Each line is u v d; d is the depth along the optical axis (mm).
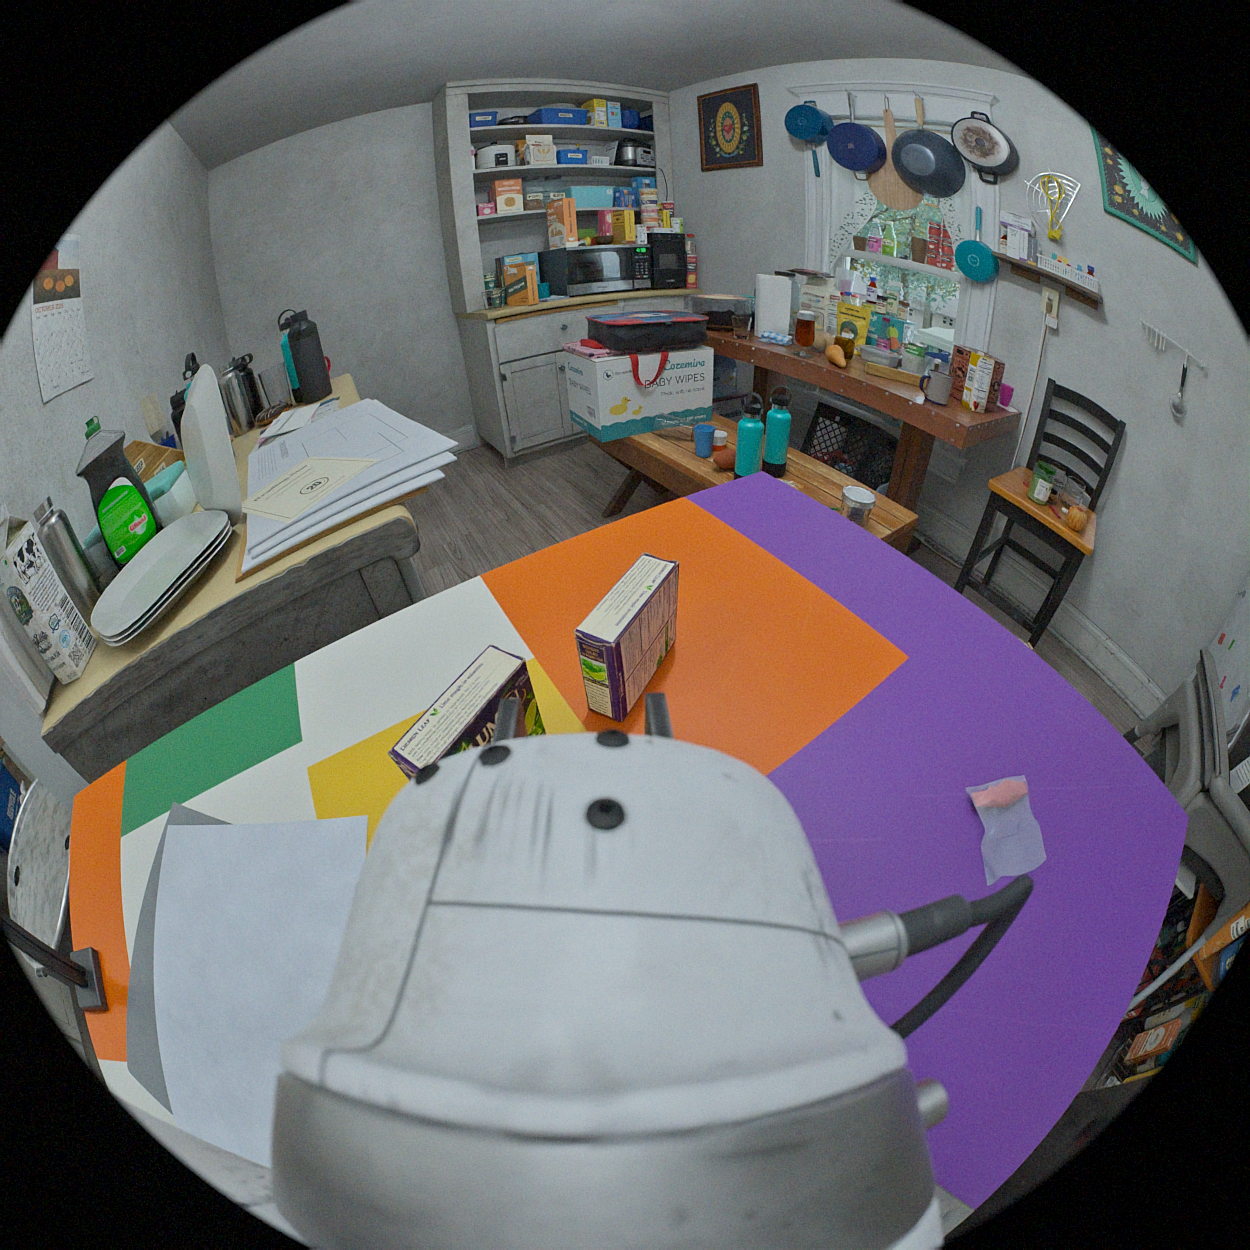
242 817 253
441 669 352
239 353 1655
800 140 1246
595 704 309
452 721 229
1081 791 227
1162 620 951
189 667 377
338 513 446
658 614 307
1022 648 333
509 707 96
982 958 58
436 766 67
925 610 374
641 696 327
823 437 1868
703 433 1416
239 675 426
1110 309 661
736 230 1940
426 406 2561
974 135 568
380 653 367
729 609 385
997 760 262
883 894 214
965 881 208
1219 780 215
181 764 279
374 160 1334
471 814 55
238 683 430
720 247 2103
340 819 260
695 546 449
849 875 226
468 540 2083
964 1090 112
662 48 872
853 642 352
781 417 1238
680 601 394
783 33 568
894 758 276
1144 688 1077
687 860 50
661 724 91
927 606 378
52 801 334
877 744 285
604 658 271
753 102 1206
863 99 812
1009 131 445
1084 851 194
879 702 309
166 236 571
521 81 1145
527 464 2630
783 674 334
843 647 349
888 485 1592
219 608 368
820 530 465
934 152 767
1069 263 700
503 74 1045
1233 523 496
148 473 567
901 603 382
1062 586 1061
